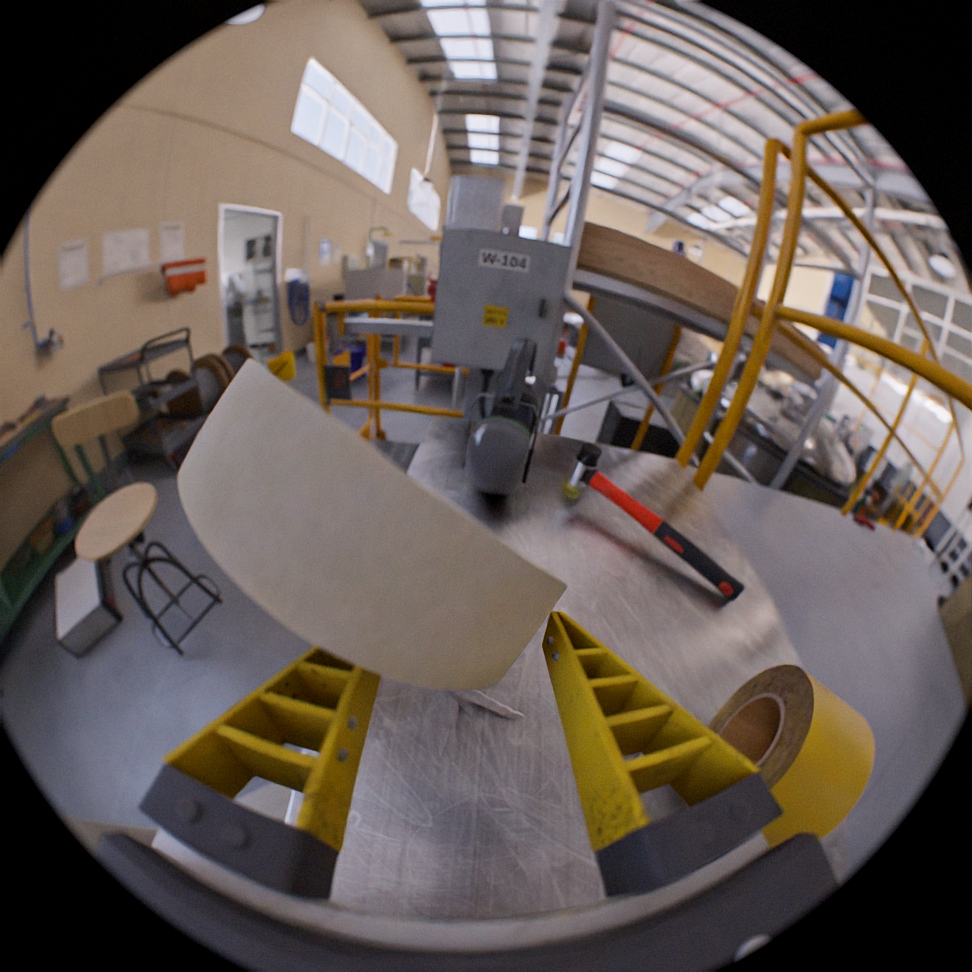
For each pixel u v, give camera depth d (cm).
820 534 65.1
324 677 5.7
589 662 7.3
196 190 101.5
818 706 8.2
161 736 41.9
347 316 397.1
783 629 27.7
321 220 304.3
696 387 225.4
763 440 163.1
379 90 213.0
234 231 331.5
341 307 97.5
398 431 222.6
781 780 6.5
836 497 131.2
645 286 67.0
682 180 542.6
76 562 57.9
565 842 12.0
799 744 7.3
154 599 79.3
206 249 152.6
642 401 414.5
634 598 32.0
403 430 224.8
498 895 8.4
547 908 7.2
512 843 12.0
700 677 23.5
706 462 64.6
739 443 181.5
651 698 5.7
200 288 168.7
